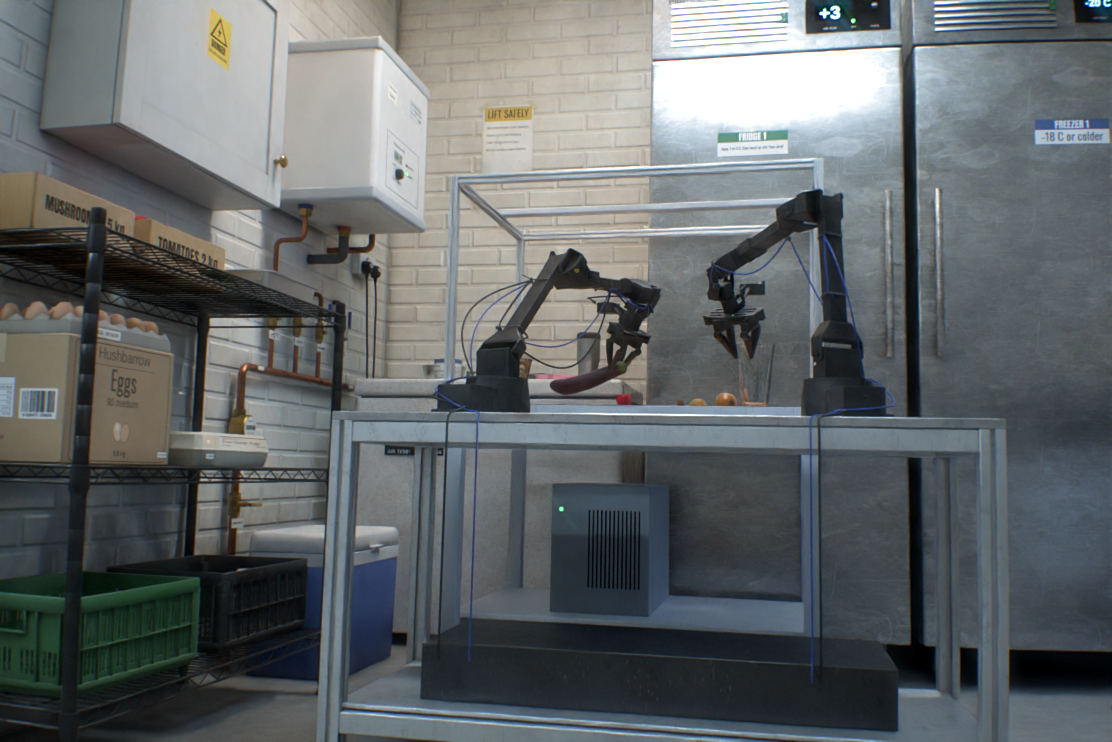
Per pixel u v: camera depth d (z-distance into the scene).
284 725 2.212
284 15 2.784
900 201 2.854
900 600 2.739
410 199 3.285
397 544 3.111
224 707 2.358
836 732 1.659
